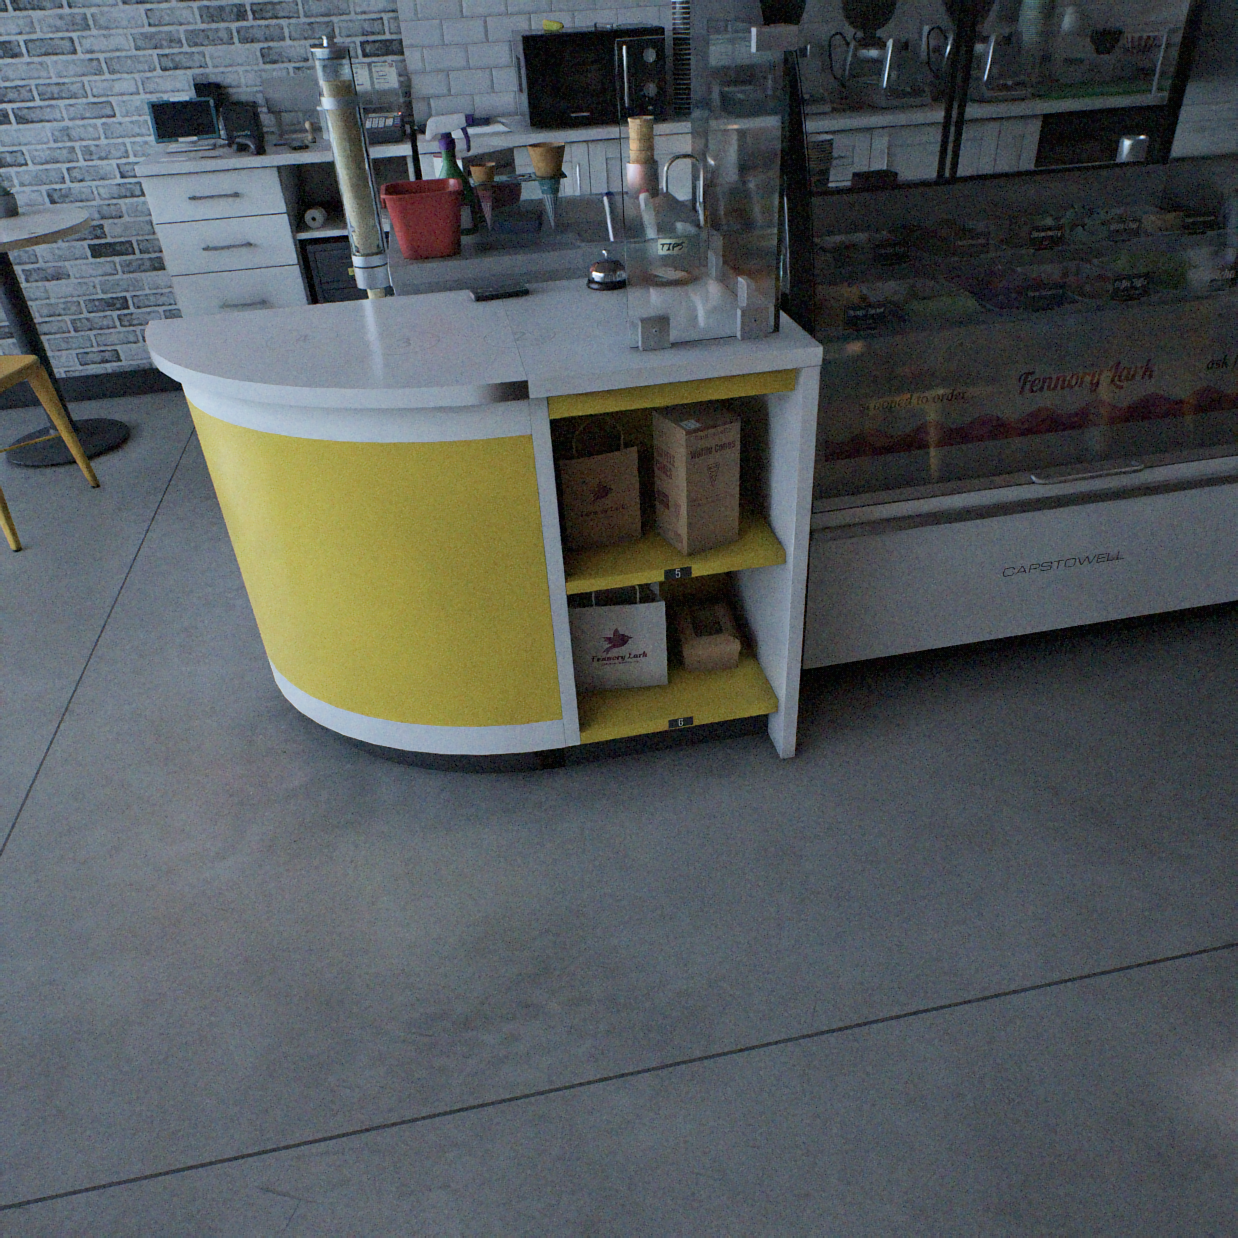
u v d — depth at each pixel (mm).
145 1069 1467
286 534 1689
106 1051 1495
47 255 3604
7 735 2148
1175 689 2096
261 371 1518
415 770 1993
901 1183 1282
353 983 1576
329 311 1777
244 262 3263
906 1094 1382
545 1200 1285
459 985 1564
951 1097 1375
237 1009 1546
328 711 1928
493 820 1865
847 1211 1257
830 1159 1312
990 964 1551
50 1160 1359
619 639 1909
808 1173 1298
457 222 1837
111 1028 1528
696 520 1701
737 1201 1273
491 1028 1498
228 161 3077
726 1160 1317
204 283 3274
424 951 1622
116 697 2246
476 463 1532
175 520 2982
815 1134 1341
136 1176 1335
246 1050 1486
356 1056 1469
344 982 1579
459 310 1744
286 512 1657
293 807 1920
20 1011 1561
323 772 2000
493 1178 1311
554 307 1732
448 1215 1275
